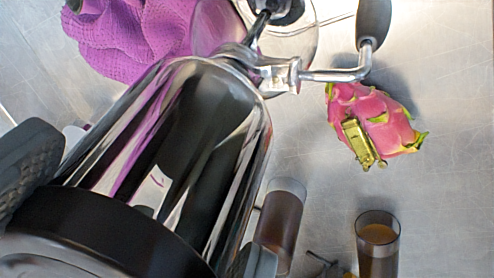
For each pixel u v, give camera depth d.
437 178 0.514
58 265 0.118
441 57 0.417
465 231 0.556
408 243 0.604
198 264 0.126
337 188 0.578
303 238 0.672
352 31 0.428
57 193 0.124
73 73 0.593
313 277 0.734
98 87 0.595
